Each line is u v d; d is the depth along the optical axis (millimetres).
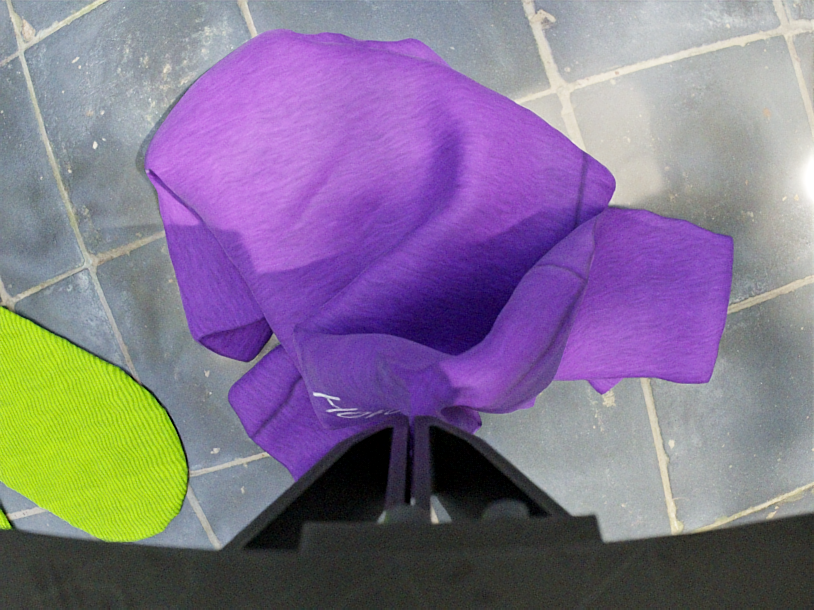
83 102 224
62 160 230
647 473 247
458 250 192
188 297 224
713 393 237
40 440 258
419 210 208
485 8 208
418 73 198
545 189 211
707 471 245
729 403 238
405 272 192
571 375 232
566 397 241
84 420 253
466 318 211
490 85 215
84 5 214
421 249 190
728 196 218
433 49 213
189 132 196
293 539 88
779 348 231
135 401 249
